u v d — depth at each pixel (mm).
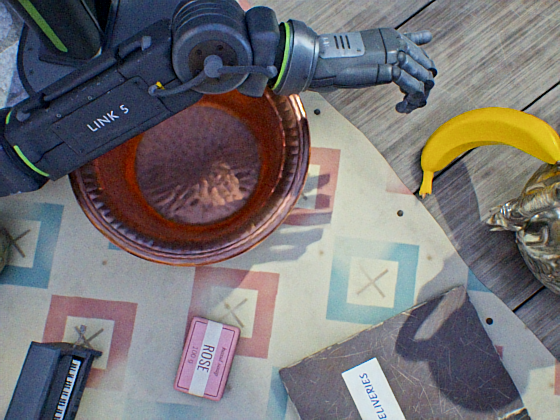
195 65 587
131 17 1414
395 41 630
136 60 589
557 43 845
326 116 828
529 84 836
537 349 783
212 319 787
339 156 820
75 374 722
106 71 603
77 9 1233
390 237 803
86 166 726
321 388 757
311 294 792
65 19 1217
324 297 791
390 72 613
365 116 829
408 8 853
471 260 801
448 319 770
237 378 776
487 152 822
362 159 819
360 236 804
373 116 829
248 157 817
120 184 779
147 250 707
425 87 648
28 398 666
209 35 571
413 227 806
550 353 782
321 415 752
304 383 758
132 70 593
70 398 722
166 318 787
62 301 790
